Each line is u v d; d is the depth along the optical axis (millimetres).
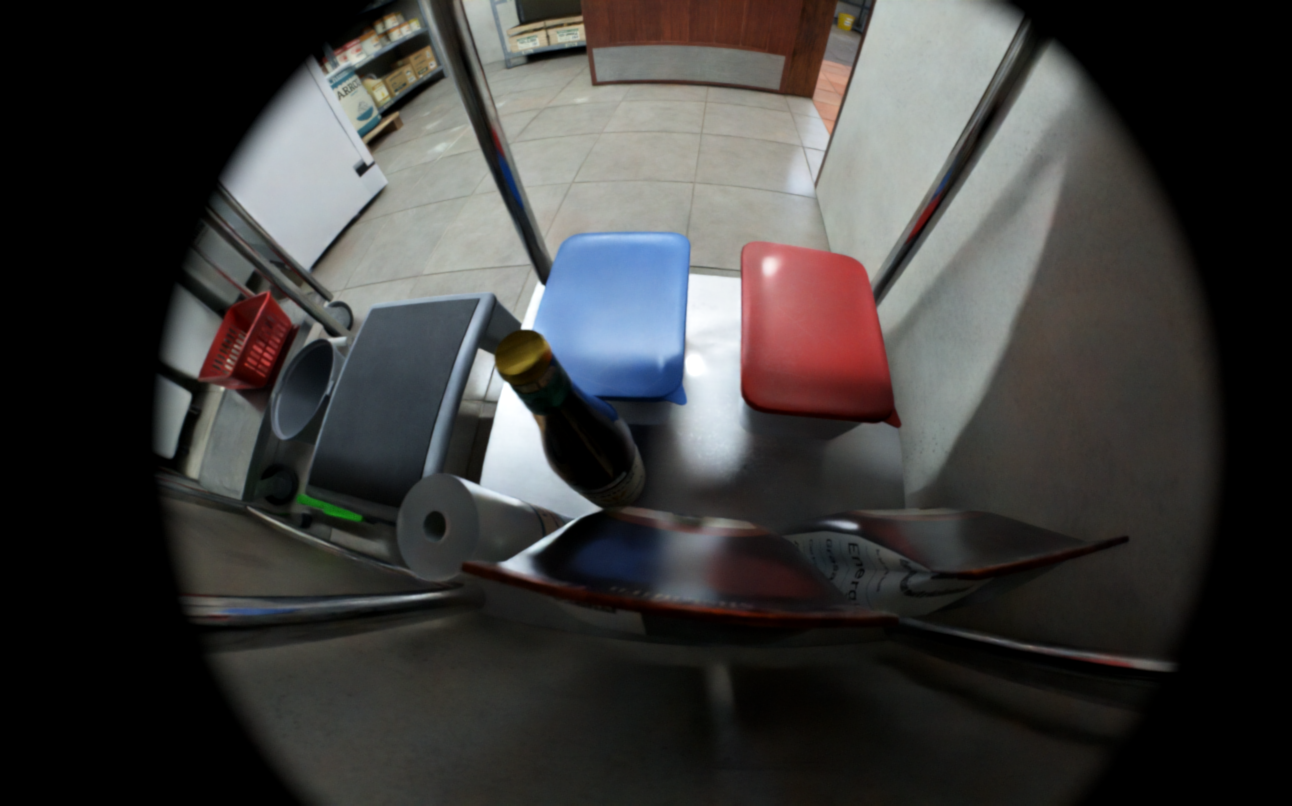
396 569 375
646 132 1046
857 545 176
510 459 428
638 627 143
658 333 351
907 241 376
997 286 299
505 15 1283
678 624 126
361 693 144
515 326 540
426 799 84
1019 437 277
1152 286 112
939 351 422
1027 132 192
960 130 295
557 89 1263
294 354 531
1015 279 269
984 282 320
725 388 469
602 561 122
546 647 372
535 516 249
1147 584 113
